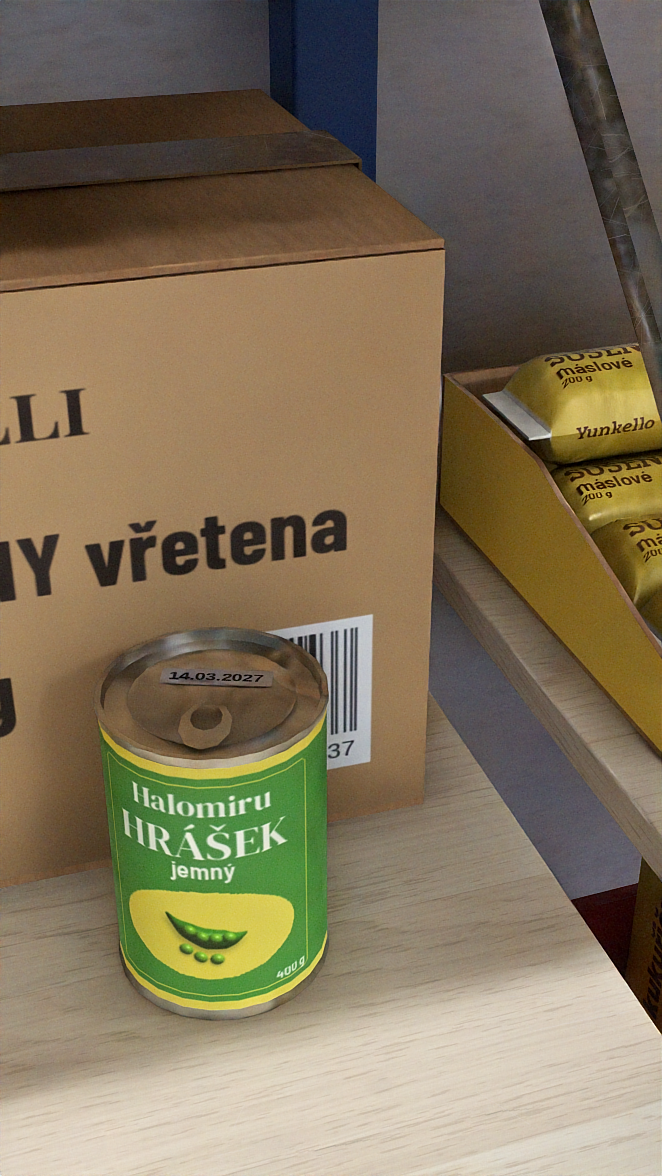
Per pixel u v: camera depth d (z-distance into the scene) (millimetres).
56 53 764
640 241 466
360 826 584
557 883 556
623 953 1037
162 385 473
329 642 543
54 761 532
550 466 760
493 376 789
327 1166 447
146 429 479
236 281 463
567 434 712
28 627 502
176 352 469
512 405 739
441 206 873
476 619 733
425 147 852
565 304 933
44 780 535
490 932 533
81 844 555
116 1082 475
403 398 502
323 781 483
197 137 591
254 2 783
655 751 626
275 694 477
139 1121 461
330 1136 457
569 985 511
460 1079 476
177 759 442
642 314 464
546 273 917
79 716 526
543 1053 485
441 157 858
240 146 569
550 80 856
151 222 492
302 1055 484
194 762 442
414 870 562
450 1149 452
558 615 695
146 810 459
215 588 517
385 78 825
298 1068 480
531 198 889
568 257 917
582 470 726
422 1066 480
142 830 464
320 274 470
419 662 560
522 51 842
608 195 473
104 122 613
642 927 975
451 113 847
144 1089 472
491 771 1111
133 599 509
